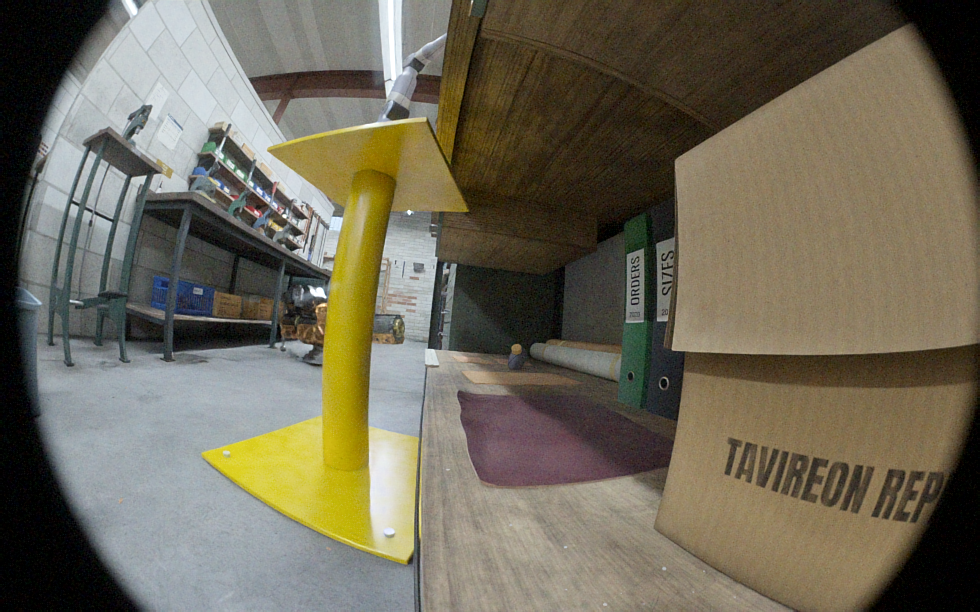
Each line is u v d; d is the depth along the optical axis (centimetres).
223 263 184.4
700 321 12.5
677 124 51.7
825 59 12.1
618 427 35.2
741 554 6.7
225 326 186.8
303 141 48.7
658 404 41.1
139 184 72.4
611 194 90.7
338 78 244.6
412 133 49.4
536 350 133.1
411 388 158.7
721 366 12.0
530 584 9.2
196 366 88.9
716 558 7.9
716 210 12.4
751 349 9.3
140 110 41.8
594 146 66.6
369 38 202.5
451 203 82.1
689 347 12.8
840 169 5.5
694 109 31.1
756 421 9.2
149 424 30.8
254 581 14.4
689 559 9.1
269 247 183.4
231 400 71.5
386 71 213.5
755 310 9.5
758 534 6.5
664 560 9.7
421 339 646.8
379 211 64.1
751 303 9.8
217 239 162.1
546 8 21.0
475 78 47.8
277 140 232.8
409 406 121.9
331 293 59.3
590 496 18.2
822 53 11.7
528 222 101.2
